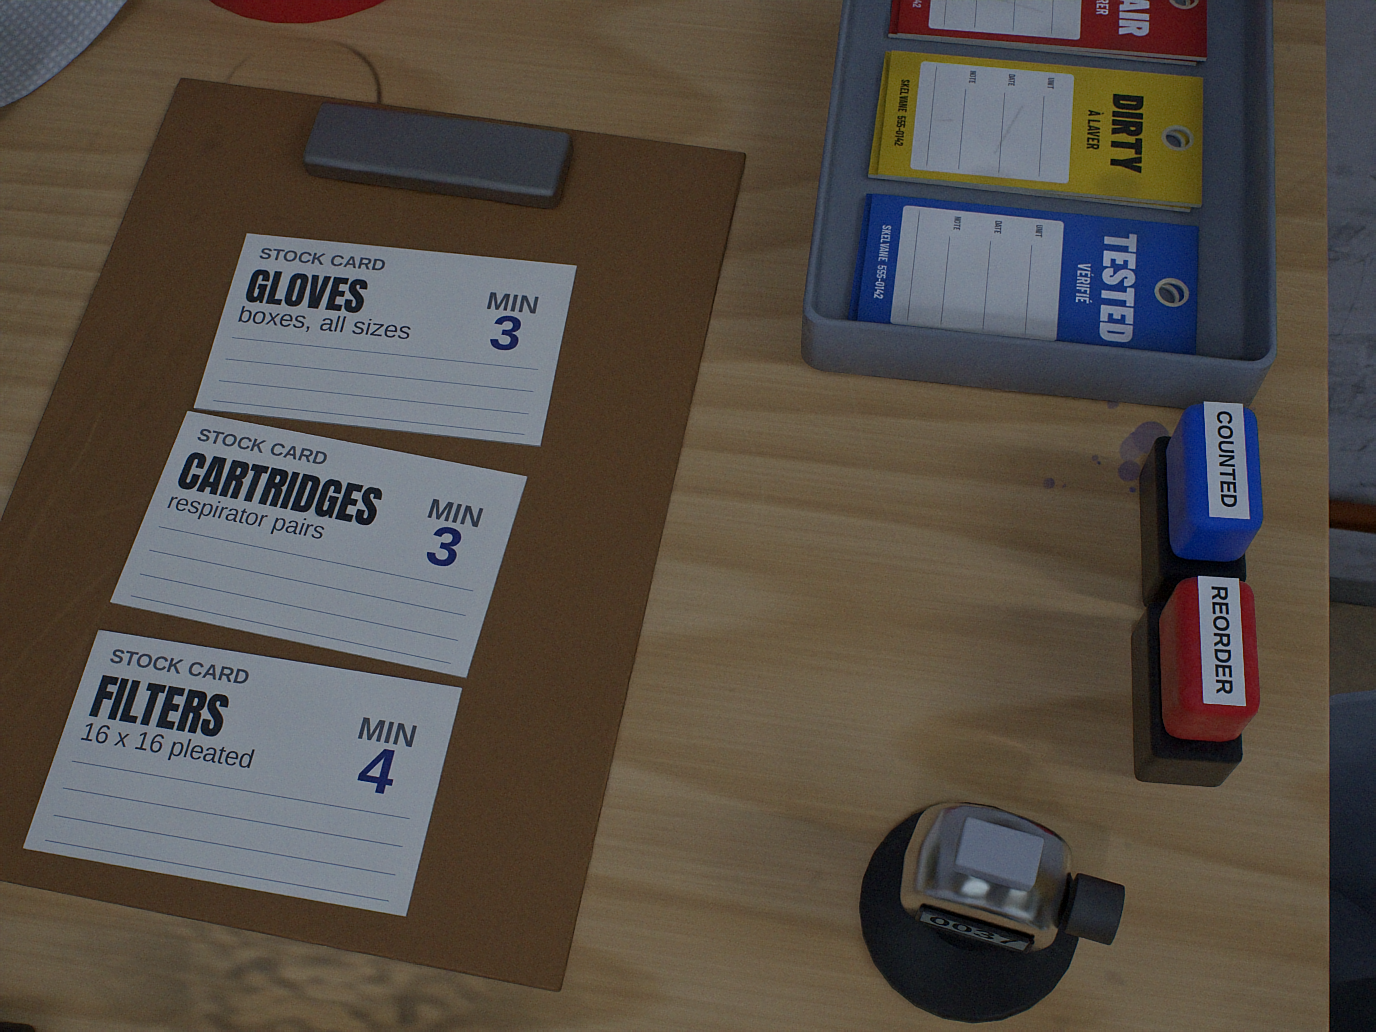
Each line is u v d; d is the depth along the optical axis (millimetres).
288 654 567
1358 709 1032
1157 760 517
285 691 560
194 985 524
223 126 665
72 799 546
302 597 574
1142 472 578
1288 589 567
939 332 575
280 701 558
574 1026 514
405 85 675
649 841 538
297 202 647
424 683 559
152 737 554
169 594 577
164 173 656
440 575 576
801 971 519
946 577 574
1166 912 522
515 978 517
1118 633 563
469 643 564
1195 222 629
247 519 588
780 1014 513
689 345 613
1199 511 514
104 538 588
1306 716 548
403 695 557
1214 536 519
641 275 627
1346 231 989
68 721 558
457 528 583
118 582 579
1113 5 669
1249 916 521
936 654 562
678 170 647
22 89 679
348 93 675
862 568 576
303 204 647
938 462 593
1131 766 543
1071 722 550
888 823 538
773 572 577
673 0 689
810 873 532
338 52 684
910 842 488
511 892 529
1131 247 619
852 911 526
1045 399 602
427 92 673
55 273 642
